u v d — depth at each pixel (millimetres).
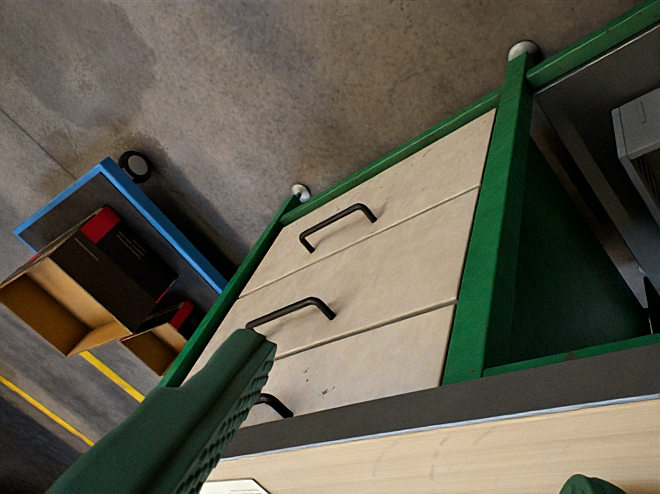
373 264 779
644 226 986
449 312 563
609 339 868
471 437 374
